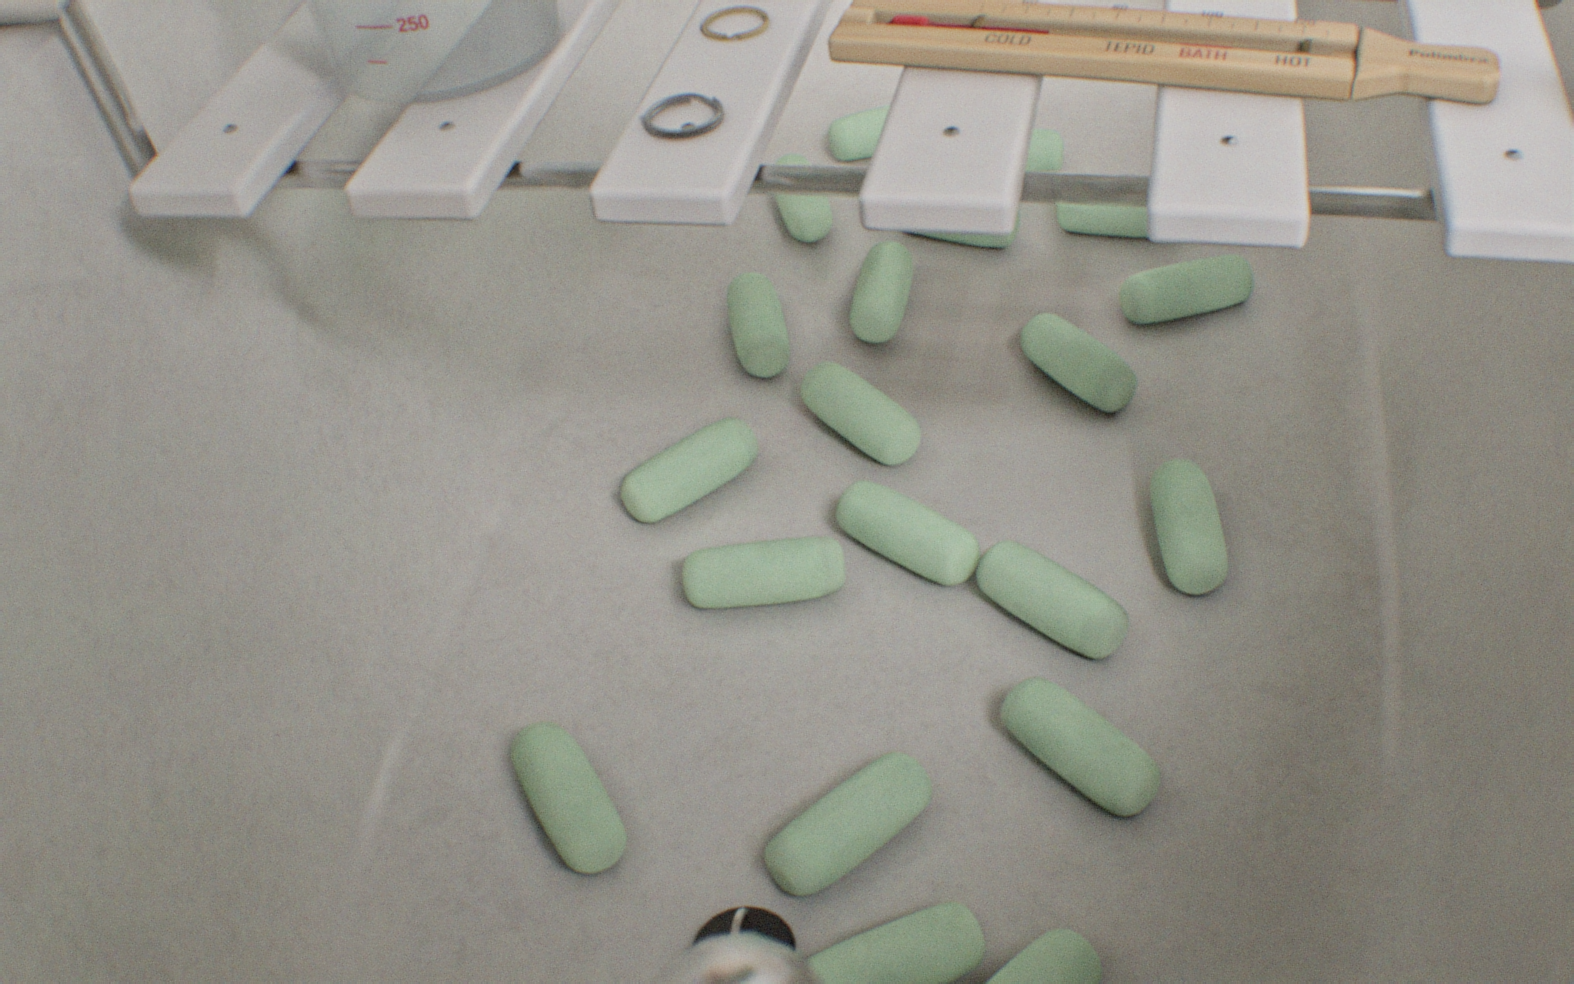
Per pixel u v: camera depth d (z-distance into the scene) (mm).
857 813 752
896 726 833
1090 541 918
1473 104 562
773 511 963
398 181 593
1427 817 716
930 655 867
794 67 639
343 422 848
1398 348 965
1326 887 726
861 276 1080
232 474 752
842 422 980
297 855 754
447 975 741
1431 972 642
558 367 1058
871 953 693
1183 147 556
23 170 608
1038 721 786
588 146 1133
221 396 746
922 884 759
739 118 600
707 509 970
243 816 726
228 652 737
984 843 773
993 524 937
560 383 1052
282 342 797
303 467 811
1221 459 956
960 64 608
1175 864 751
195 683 710
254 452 771
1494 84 554
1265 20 597
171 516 705
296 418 808
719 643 888
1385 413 946
